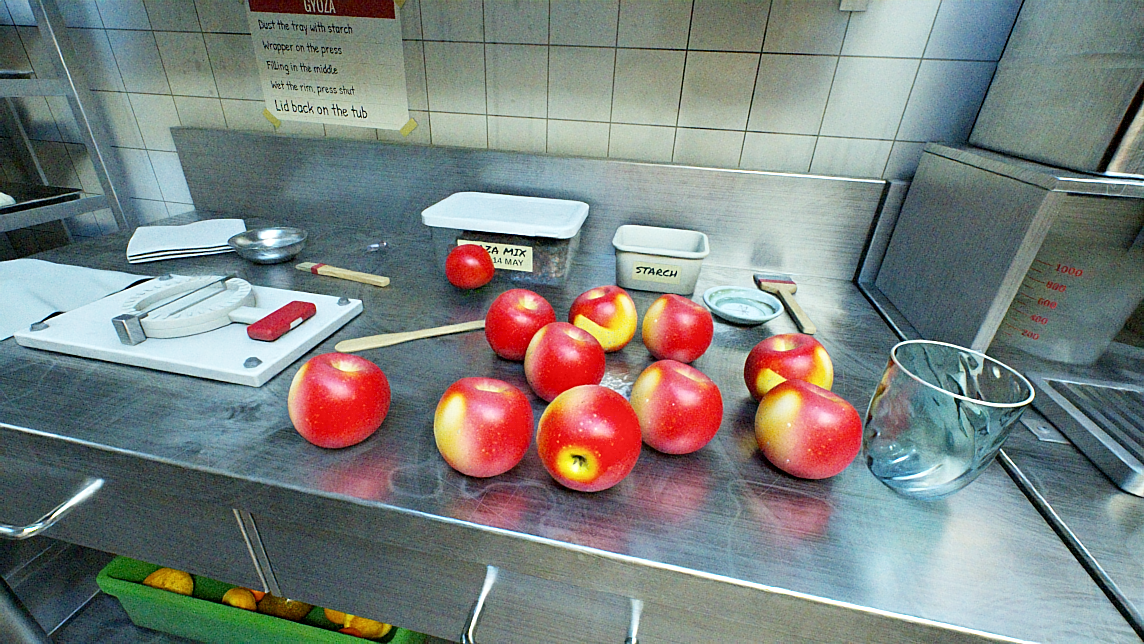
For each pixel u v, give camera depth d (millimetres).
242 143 865
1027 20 534
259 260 695
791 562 309
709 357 530
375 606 417
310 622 812
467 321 582
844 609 286
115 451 374
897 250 683
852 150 699
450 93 780
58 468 403
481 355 515
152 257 707
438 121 805
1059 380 476
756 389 435
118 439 382
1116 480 378
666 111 726
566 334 424
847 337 584
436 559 369
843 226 719
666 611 339
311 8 766
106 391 435
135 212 938
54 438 384
